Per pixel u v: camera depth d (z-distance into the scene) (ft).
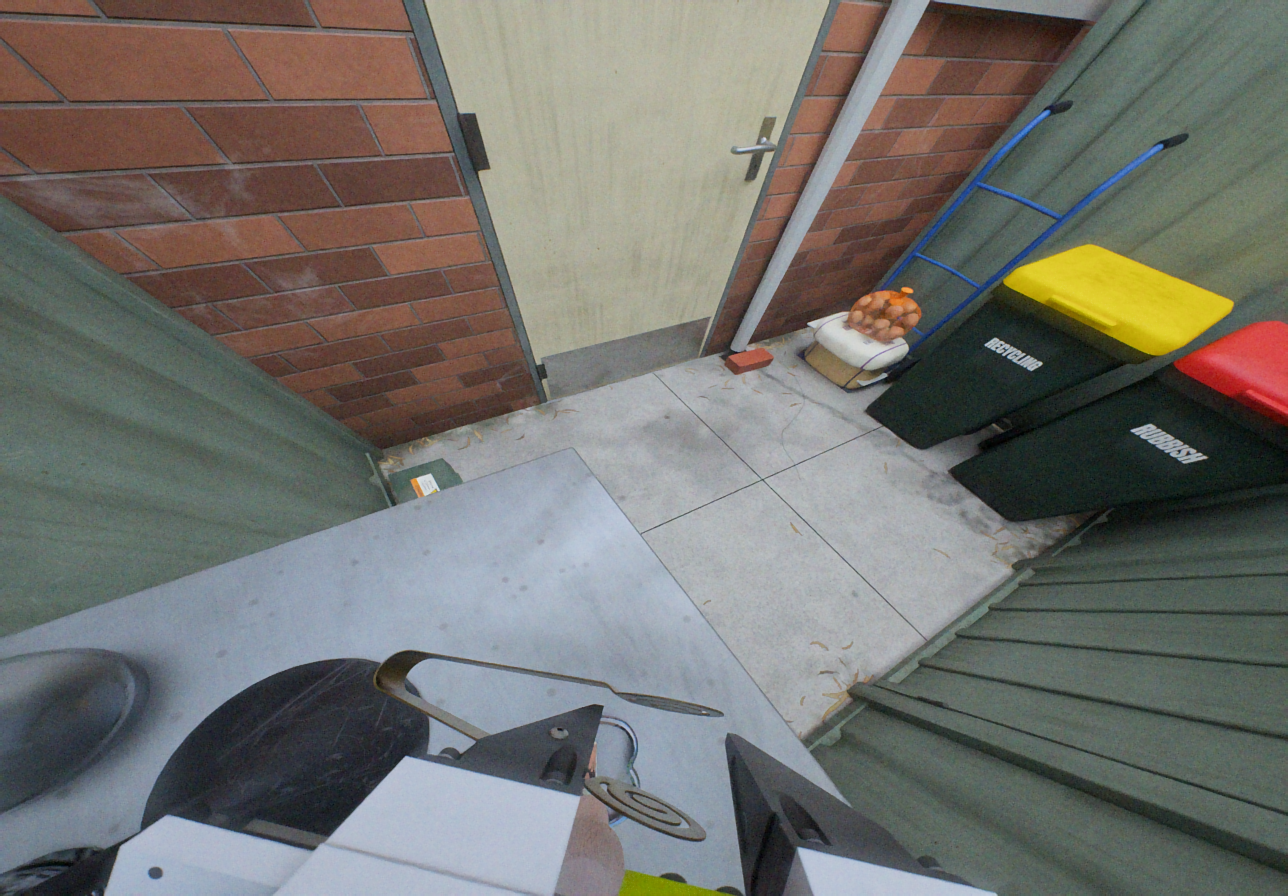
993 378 4.180
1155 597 2.962
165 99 1.742
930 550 4.691
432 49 1.961
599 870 0.434
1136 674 2.363
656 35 2.316
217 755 0.607
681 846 0.706
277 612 0.857
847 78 3.111
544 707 0.806
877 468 5.355
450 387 4.282
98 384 1.736
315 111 1.979
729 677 0.874
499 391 4.739
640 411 5.521
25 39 1.477
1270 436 2.816
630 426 5.342
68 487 1.430
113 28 1.537
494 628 0.883
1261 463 2.956
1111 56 3.477
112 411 1.797
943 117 3.958
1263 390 2.736
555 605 0.925
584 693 0.828
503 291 3.454
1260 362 2.806
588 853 0.444
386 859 0.206
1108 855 1.582
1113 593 3.268
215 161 1.979
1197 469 3.270
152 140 1.829
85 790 0.671
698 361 6.280
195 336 2.523
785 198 3.985
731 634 3.899
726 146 3.164
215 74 1.742
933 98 3.681
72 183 1.837
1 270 1.645
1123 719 2.119
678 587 0.980
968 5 3.017
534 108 2.369
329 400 3.690
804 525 4.714
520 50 2.111
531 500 1.079
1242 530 3.263
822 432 5.645
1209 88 3.195
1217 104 3.237
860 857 0.266
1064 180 4.089
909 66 3.263
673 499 4.739
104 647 0.790
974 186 4.183
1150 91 3.416
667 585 0.980
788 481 5.072
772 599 4.148
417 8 1.824
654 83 2.535
